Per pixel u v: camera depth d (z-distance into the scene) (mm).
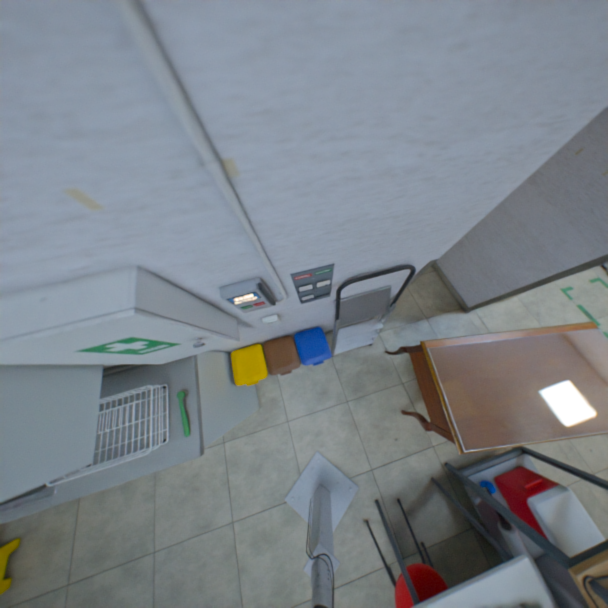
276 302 774
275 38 179
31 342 338
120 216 290
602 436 1625
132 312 346
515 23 216
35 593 1285
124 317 348
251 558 1346
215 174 257
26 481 399
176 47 168
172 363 1044
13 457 393
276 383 1811
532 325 2029
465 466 1548
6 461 383
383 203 428
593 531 1064
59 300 357
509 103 298
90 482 839
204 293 570
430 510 1442
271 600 1267
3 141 190
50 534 1401
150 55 158
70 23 145
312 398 1757
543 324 2033
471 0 191
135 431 916
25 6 135
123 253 355
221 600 1268
